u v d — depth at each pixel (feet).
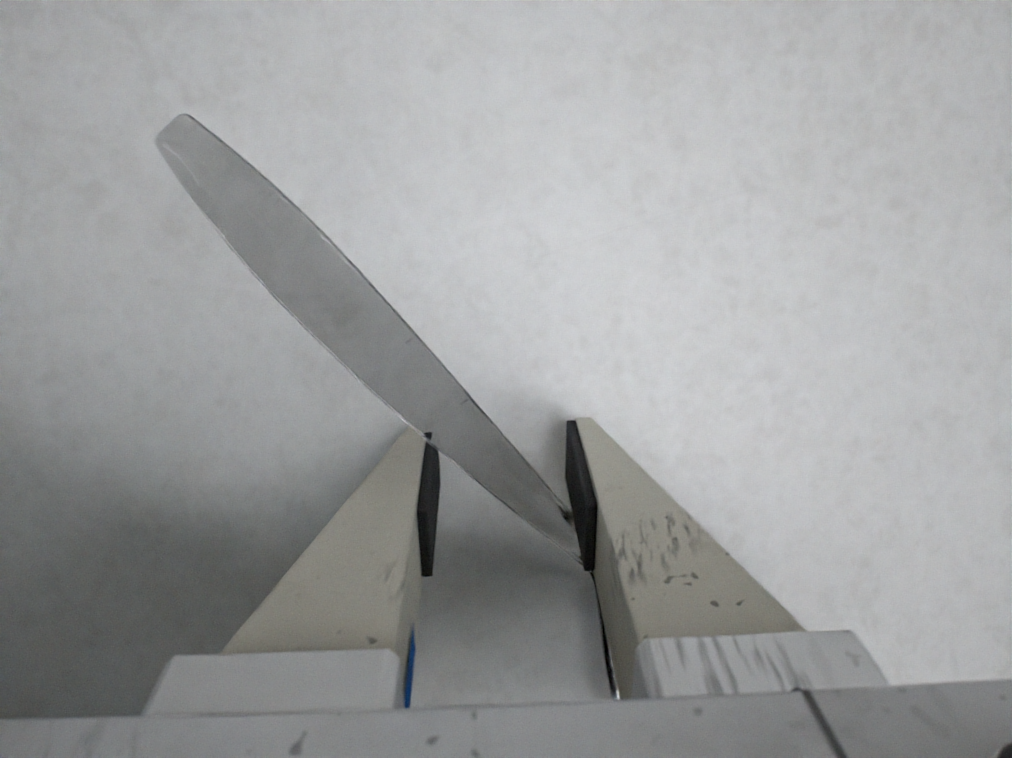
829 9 0.542
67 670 0.553
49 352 0.529
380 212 0.535
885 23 0.546
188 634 0.557
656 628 0.316
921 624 0.596
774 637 0.296
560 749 0.217
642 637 0.311
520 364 0.553
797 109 0.548
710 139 0.546
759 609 0.326
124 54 0.513
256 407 0.543
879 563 0.589
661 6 0.534
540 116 0.536
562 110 0.537
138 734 0.222
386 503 0.411
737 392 0.566
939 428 0.581
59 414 0.534
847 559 0.586
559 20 0.530
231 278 0.533
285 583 0.347
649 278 0.553
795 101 0.547
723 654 0.288
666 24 0.535
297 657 0.289
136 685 0.558
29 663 0.551
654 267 0.553
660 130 0.543
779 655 0.287
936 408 0.579
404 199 0.536
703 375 0.563
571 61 0.534
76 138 0.516
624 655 0.343
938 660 0.601
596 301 0.552
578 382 0.557
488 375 0.552
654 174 0.546
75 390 0.533
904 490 0.584
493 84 0.532
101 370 0.533
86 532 0.544
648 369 0.560
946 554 0.592
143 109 0.517
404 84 0.528
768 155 0.550
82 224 0.522
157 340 0.534
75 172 0.518
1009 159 0.563
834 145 0.552
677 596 0.335
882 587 0.591
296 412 0.546
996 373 0.579
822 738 0.219
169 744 0.219
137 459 0.541
